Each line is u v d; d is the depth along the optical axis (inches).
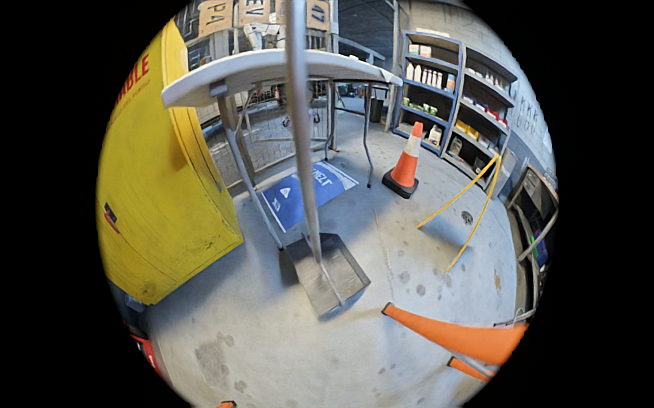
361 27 141.59
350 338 14.53
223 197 24.04
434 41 21.94
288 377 9.22
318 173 35.00
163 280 9.80
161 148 6.17
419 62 41.67
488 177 37.56
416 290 18.55
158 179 7.13
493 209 29.90
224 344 10.75
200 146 16.42
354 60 11.06
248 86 15.48
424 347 10.49
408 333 13.40
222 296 17.34
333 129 37.90
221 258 22.91
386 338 13.69
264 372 9.09
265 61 6.55
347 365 11.19
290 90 4.10
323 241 26.57
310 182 7.47
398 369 8.97
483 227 24.93
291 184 32.76
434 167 49.41
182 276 14.11
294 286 20.74
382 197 35.48
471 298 13.02
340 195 36.13
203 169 15.77
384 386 7.08
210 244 17.88
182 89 3.25
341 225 29.63
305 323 16.40
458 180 43.63
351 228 29.03
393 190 37.03
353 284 20.81
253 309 17.02
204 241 16.66
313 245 12.54
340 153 53.15
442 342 3.15
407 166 32.00
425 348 10.27
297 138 5.58
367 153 32.55
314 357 12.33
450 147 56.27
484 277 14.56
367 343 13.62
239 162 14.88
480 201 33.84
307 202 8.43
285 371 10.00
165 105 2.74
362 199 35.02
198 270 18.48
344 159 49.63
